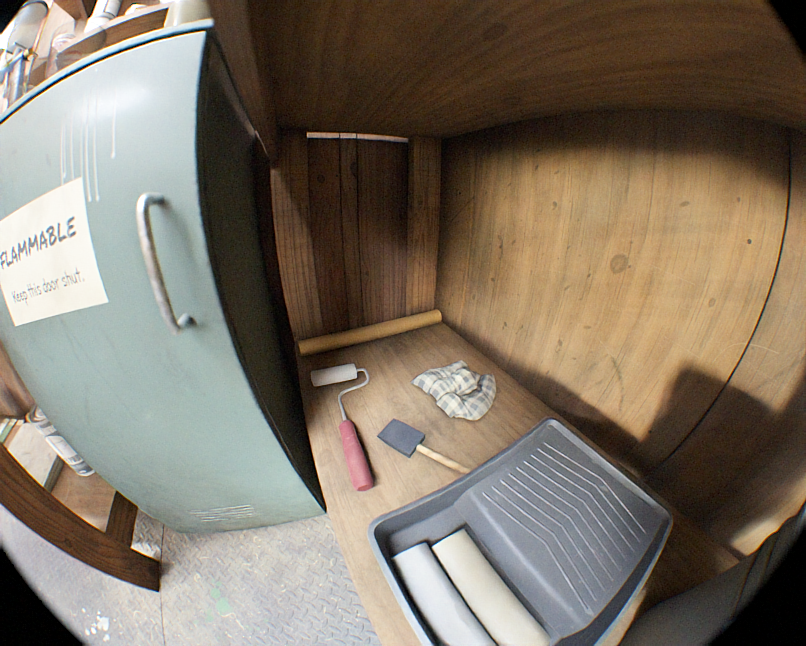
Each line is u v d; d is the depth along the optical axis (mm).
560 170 333
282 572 265
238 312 253
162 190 136
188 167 142
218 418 230
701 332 154
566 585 96
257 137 450
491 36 139
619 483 179
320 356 581
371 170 608
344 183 591
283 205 487
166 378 185
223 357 213
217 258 199
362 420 403
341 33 145
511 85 232
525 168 401
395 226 700
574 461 239
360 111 377
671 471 157
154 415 185
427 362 567
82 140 70
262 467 288
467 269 634
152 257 127
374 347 625
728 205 100
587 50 113
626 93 149
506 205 470
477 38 147
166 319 145
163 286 140
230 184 254
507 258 498
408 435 359
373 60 201
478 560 148
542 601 93
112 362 145
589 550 122
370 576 157
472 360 568
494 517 206
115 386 150
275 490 320
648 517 115
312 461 549
